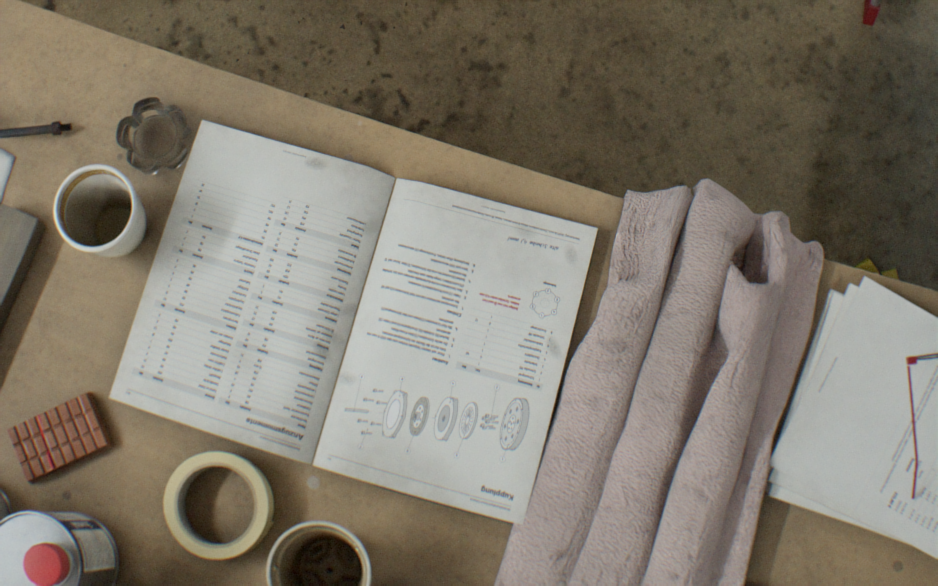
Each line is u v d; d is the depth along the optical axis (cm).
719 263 113.5
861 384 110.5
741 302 109.9
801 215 226.6
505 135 233.5
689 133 233.4
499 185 121.2
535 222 118.4
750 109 235.2
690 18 242.9
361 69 238.9
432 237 117.8
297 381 111.8
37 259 118.0
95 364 113.8
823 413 109.5
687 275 113.5
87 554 98.1
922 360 111.3
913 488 105.3
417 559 106.7
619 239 117.9
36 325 115.3
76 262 117.9
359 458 109.3
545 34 241.7
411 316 114.7
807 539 106.9
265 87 125.5
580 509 106.9
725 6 243.9
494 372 112.6
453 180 121.5
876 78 237.5
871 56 239.4
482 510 107.4
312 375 112.4
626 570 104.7
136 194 113.5
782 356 113.3
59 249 118.5
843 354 111.8
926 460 107.4
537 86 237.4
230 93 125.2
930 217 225.9
